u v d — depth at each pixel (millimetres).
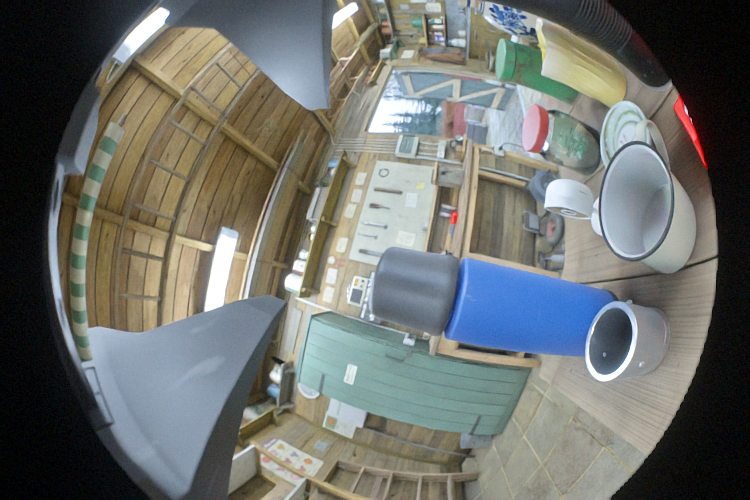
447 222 1893
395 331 1792
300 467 1041
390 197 2039
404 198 2005
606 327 88
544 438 592
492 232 1780
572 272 215
